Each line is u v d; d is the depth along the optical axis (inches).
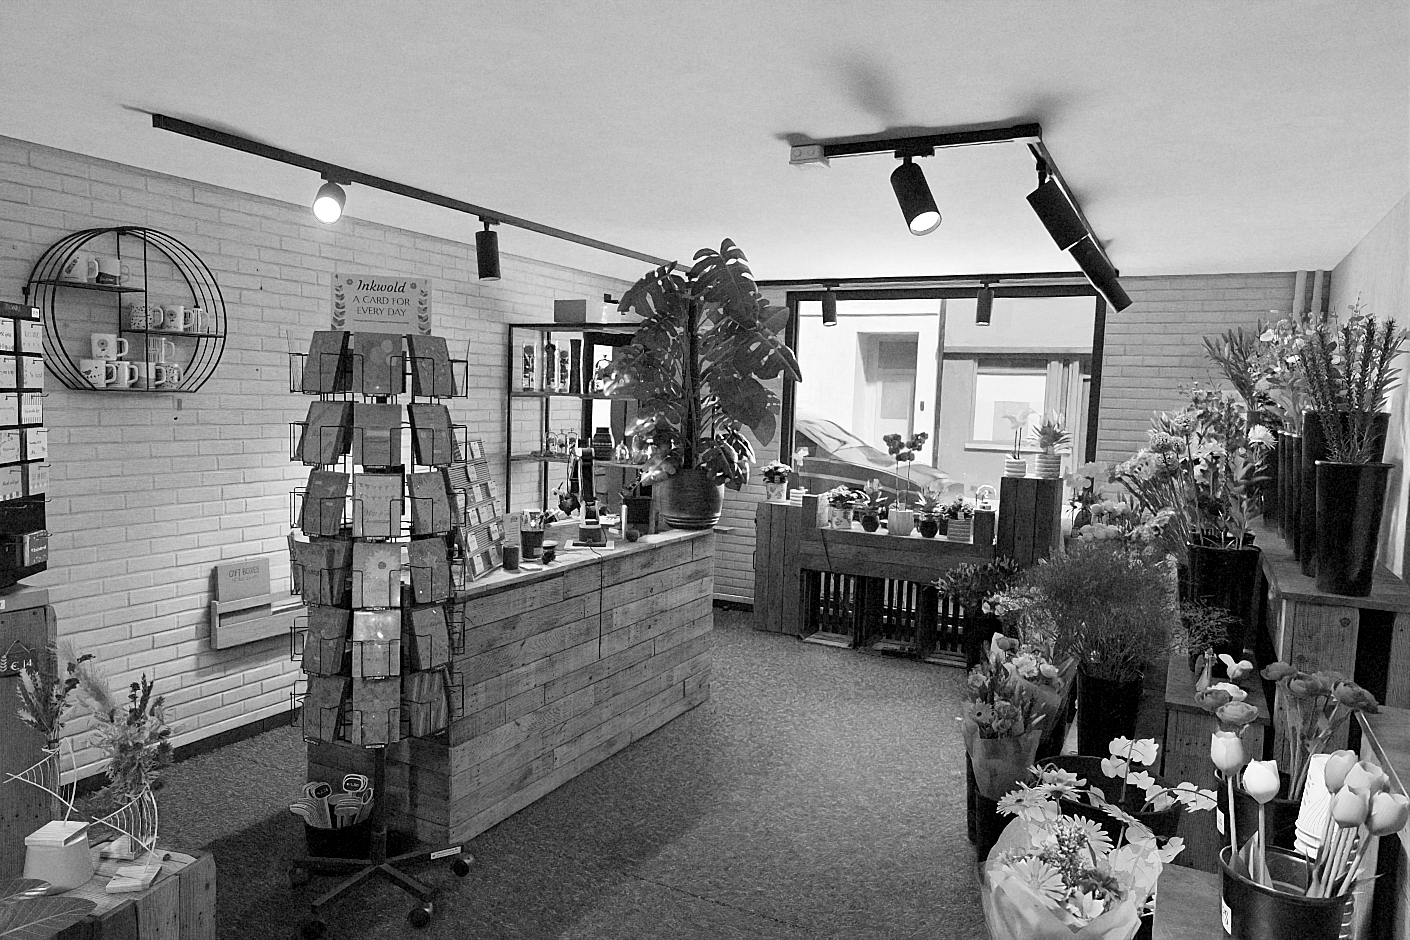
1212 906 64.85
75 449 136.98
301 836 131.01
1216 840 108.66
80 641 139.54
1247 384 200.88
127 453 143.62
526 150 123.55
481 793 131.53
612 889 119.40
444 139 119.53
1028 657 140.72
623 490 193.92
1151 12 74.55
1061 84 91.66
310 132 118.59
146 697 72.57
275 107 108.33
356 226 178.88
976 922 114.59
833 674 215.89
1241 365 213.35
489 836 131.80
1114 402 225.71
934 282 243.35
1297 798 62.60
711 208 157.69
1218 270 209.56
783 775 157.41
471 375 210.08
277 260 164.21
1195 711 108.35
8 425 68.14
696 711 187.31
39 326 71.52
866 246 191.50
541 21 80.17
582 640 151.08
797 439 390.94
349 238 177.68
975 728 131.74
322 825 123.61
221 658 160.03
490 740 132.30
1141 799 99.20
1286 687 61.04
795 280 249.43
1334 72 86.57
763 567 250.60
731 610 274.32
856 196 144.73
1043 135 109.06
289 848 126.79
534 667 140.29
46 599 71.27
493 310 215.15
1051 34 79.46
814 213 159.07
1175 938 60.77
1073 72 88.30
